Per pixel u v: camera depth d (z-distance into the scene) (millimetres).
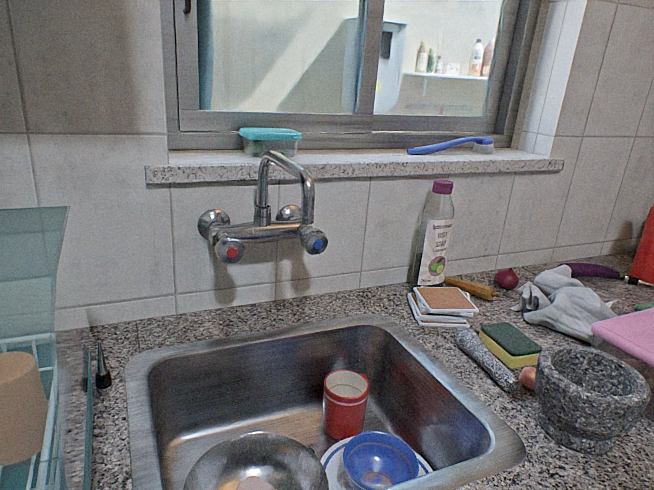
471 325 930
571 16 1069
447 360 810
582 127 1163
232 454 727
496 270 1206
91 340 798
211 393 819
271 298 974
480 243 1162
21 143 704
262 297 964
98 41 698
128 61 722
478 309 996
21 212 735
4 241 740
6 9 644
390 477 756
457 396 720
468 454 700
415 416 819
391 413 886
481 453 670
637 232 1407
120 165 769
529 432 658
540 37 1148
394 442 771
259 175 803
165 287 873
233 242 743
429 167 999
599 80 1131
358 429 844
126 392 679
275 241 931
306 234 807
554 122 1131
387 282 1085
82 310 826
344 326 895
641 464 617
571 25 1071
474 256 1169
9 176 712
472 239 1146
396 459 769
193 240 863
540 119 1167
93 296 825
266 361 846
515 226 1190
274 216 911
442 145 1076
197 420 824
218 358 805
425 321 918
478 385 750
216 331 849
